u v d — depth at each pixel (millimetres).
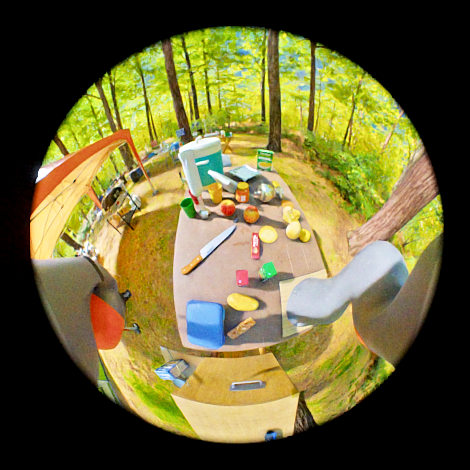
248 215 530
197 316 304
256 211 529
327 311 166
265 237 524
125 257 1352
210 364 242
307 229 552
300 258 475
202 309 320
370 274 63
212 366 224
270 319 349
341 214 1724
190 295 408
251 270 463
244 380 113
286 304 366
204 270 467
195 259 475
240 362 274
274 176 805
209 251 500
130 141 669
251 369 195
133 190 2669
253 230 558
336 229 1529
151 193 2244
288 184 2113
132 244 1499
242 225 574
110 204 949
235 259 489
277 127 2279
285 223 574
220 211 624
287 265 464
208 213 621
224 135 2567
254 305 348
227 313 373
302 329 287
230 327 339
